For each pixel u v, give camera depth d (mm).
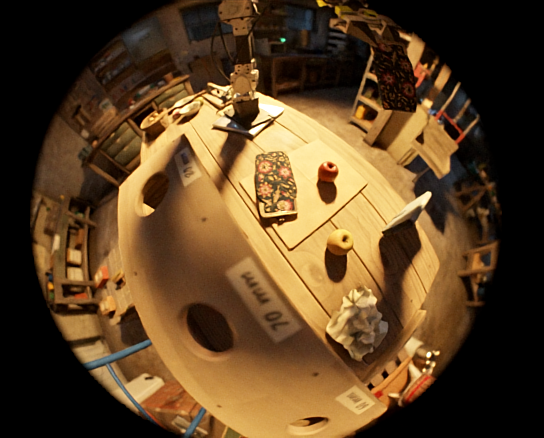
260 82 1605
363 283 232
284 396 67
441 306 562
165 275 126
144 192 188
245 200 321
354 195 306
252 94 352
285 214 284
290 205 286
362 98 1105
